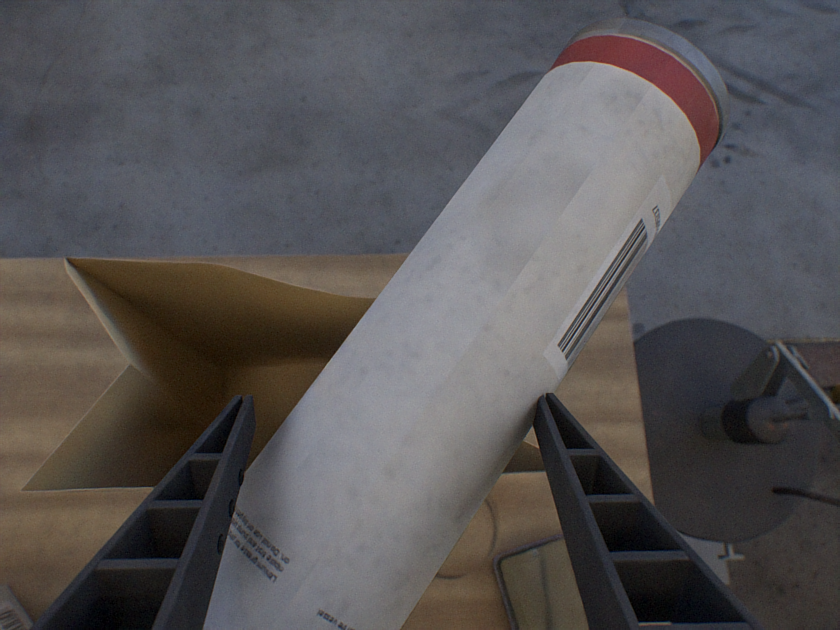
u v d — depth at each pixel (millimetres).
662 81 155
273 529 129
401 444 132
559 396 627
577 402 627
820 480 1569
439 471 133
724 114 165
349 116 1701
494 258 143
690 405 893
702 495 867
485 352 138
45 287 610
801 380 712
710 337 925
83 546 558
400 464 131
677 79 156
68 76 1660
